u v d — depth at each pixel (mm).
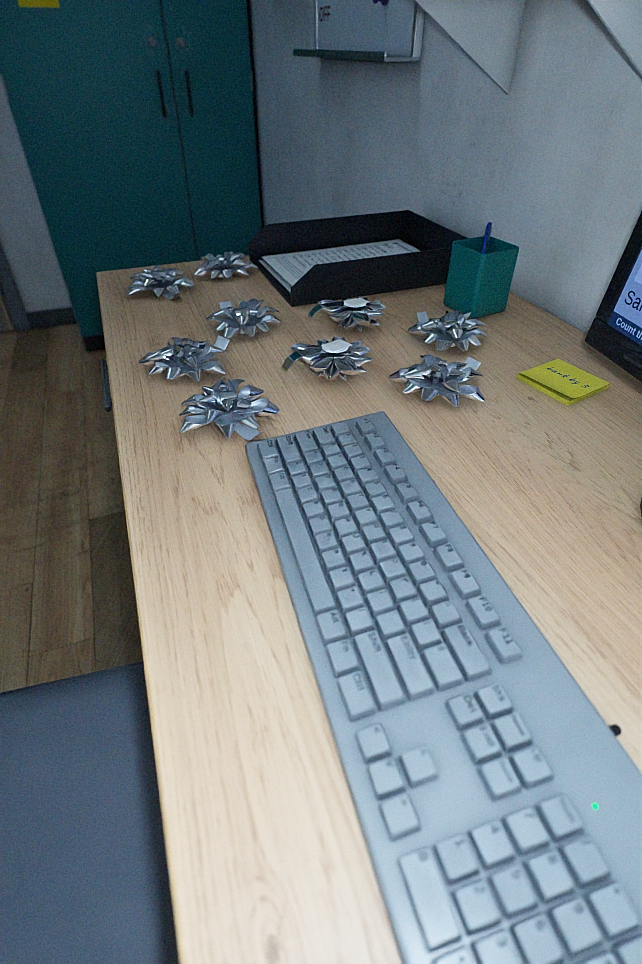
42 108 1750
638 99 613
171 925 455
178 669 348
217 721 322
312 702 331
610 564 419
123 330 756
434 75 952
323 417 582
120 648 1187
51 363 2237
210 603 389
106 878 480
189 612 383
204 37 1785
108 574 1352
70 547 1425
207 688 338
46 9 1614
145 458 524
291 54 1548
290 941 243
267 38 1704
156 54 1768
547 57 718
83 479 1646
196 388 630
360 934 245
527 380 637
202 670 348
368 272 836
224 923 248
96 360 2258
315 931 246
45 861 491
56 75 1713
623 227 668
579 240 735
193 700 332
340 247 1031
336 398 613
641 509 460
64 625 1235
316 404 603
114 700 611
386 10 1025
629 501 476
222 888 258
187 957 239
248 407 558
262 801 288
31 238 2284
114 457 1732
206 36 1786
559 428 566
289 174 1796
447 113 942
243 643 363
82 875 483
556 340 732
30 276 2370
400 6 980
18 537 1453
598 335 521
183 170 1999
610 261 696
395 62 1058
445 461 521
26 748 568
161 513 463
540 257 810
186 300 844
